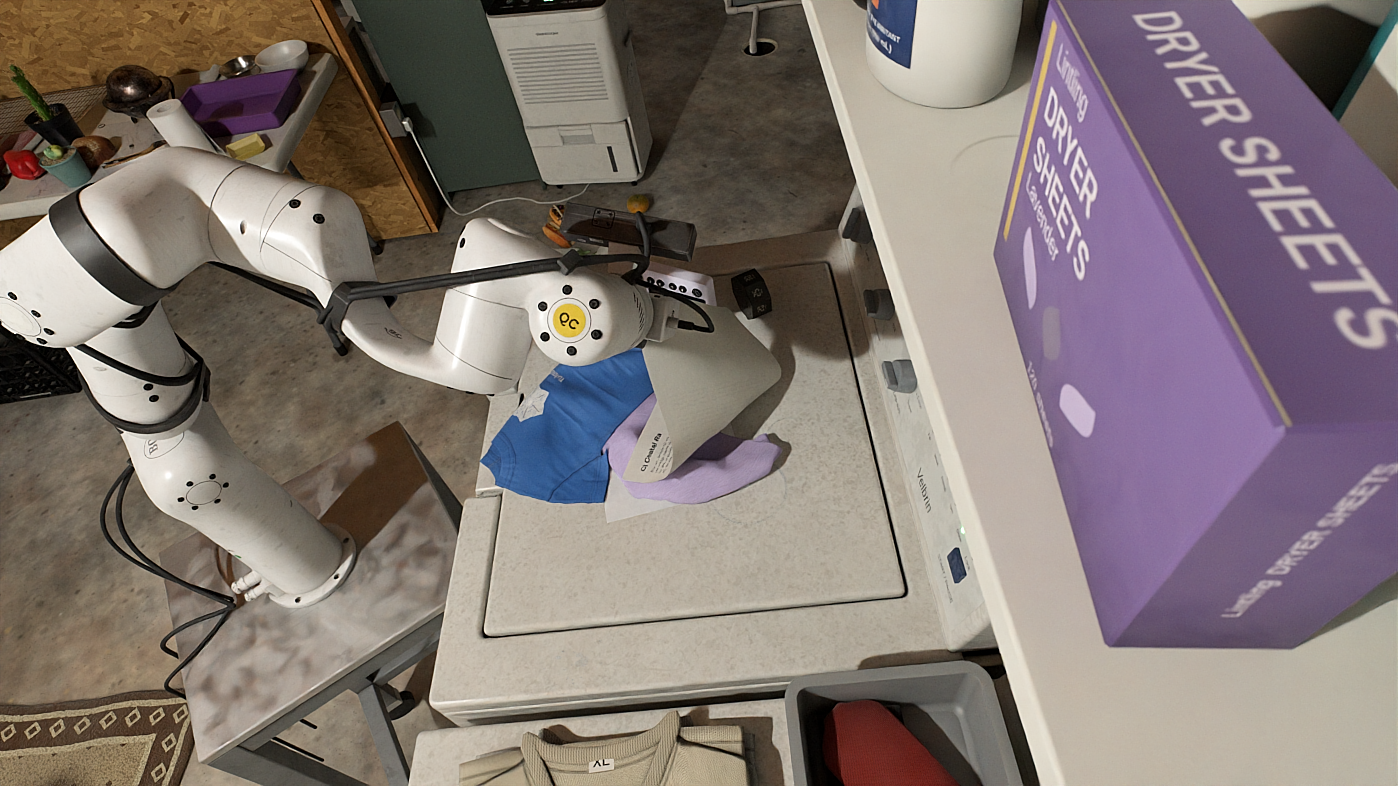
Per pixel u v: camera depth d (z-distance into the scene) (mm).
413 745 1654
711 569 848
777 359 1034
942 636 768
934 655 757
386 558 1050
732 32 3574
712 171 2879
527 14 2358
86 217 520
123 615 1960
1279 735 196
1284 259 157
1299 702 201
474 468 2119
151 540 2104
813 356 1029
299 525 965
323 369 2456
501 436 991
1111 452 205
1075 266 226
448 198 2956
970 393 278
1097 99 205
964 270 319
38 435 2431
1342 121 246
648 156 2890
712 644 793
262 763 976
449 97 2632
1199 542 164
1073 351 230
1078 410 228
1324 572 172
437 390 2330
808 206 2670
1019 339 287
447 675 809
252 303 2725
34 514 2220
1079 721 204
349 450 1185
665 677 777
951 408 275
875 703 704
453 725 1671
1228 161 178
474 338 582
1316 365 139
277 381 2448
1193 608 191
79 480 2283
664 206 2777
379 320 614
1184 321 163
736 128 3046
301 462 2215
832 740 681
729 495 906
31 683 1870
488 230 579
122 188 538
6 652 1935
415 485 1125
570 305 570
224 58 2293
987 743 658
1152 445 180
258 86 2126
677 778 689
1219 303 151
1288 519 155
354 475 1152
